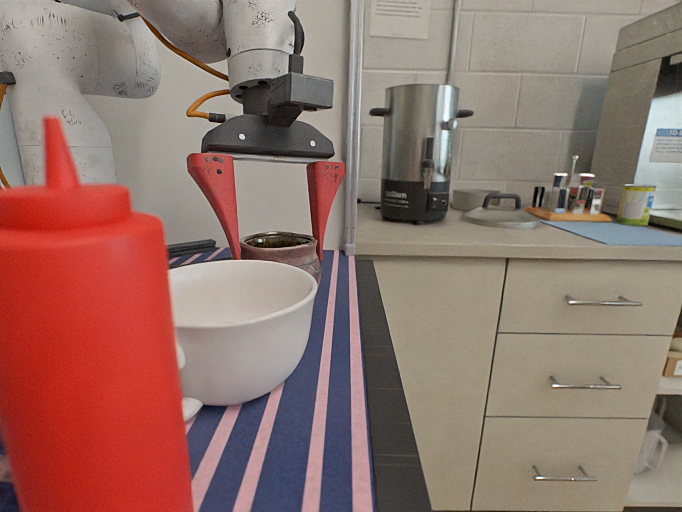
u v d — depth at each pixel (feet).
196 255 2.149
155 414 0.422
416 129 3.143
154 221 0.414
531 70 4.579
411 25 4.436
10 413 0.359
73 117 1.398
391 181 3.369
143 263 0.383
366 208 4.321
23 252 0.315
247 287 1.164
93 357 0.358
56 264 0.325
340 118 2.126
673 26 3.354
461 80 4.604
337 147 2.169
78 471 0.378
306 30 2.010
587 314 2.952
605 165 4.169
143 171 2.228
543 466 3.348
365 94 4.639
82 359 0.353
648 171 3.754
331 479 0.701
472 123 4.739
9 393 0.351
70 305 0.338
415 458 0.766
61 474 0.375
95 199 0.360
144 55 1.535
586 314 2.952
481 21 4.432
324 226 1.347
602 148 4.221
